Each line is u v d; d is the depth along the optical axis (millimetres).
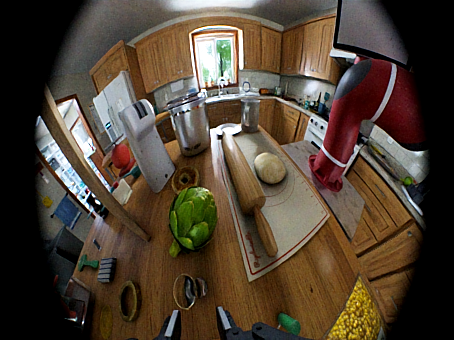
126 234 170
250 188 190
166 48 916
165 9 535
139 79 939
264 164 277
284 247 161
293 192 242
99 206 162
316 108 1180
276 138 2042
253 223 203
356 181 510
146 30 686
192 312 99
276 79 1947
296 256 145
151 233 186
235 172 235
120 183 229
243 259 158
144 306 83
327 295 79
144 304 85
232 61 1641
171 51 979
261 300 111
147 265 136
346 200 214
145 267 132
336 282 85
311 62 858
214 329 84
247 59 1392
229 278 140
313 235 162
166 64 1076
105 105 618
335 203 221
